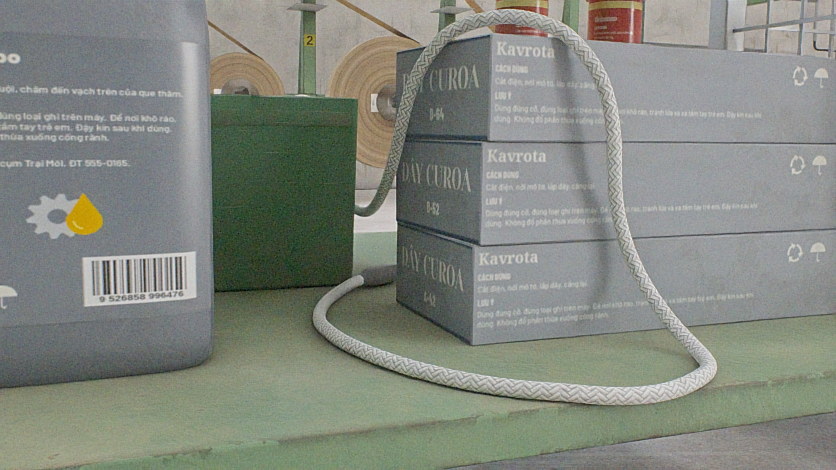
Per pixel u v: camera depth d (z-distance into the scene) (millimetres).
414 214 472
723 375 366
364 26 3988
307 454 287
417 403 322
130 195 339
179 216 349
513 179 403
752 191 465
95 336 340
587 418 328
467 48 407
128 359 347
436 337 425
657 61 429
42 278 329
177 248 350
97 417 302
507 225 405
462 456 310
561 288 423
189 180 350
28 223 325
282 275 543
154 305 348
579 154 416
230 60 3048
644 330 446
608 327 437
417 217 468
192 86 347
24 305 328
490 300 409
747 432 833
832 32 1043
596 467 740
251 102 520
